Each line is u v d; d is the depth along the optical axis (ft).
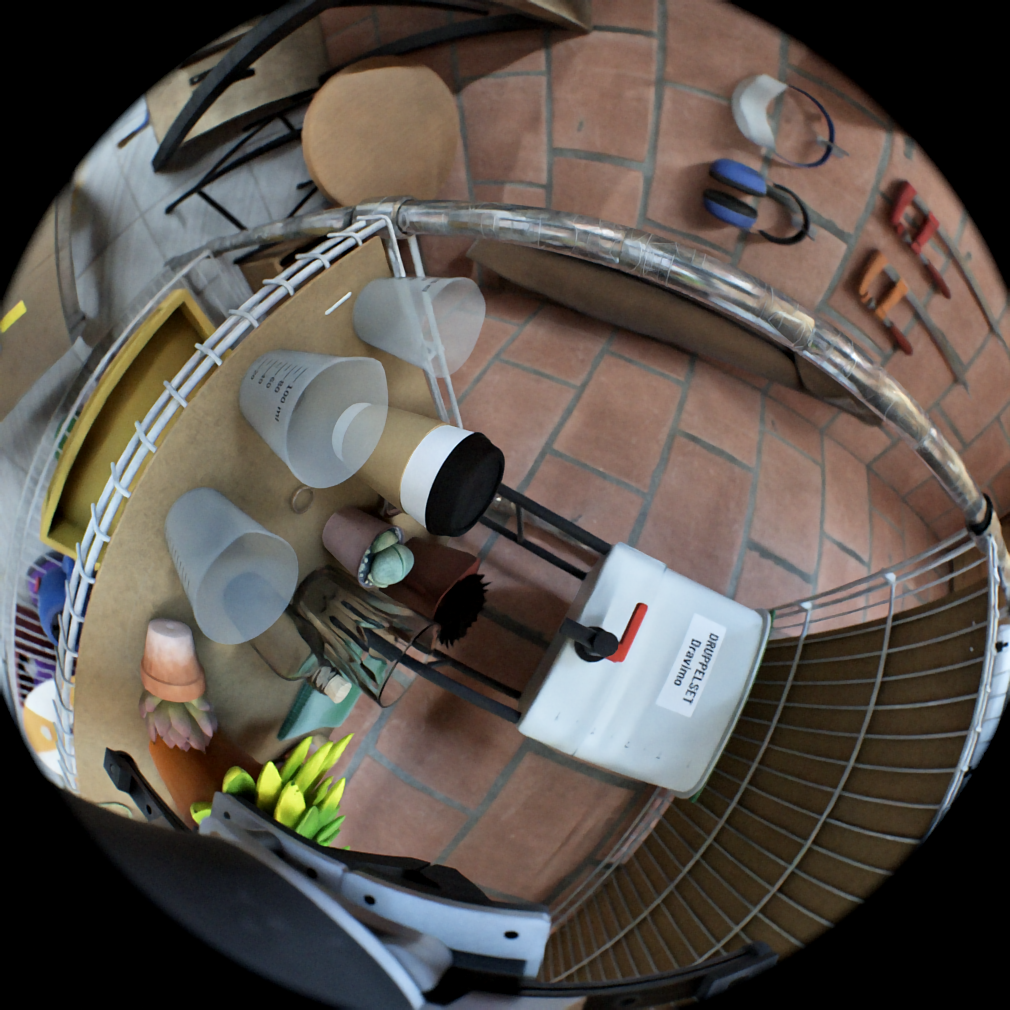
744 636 0.837
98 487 0.717
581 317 2.481
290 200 1.856
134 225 0.692
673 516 1.746
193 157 0.716
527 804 1.165
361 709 1.387
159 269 1.171
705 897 0.369
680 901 0.432
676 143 0.981
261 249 1.589
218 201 1.254
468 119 1.286
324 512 0.762
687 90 0.612
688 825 0.800
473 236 0.516
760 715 0.922
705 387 2.133
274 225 0.649
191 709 0.339
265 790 0.340
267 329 0.417
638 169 1.267
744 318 0.391
